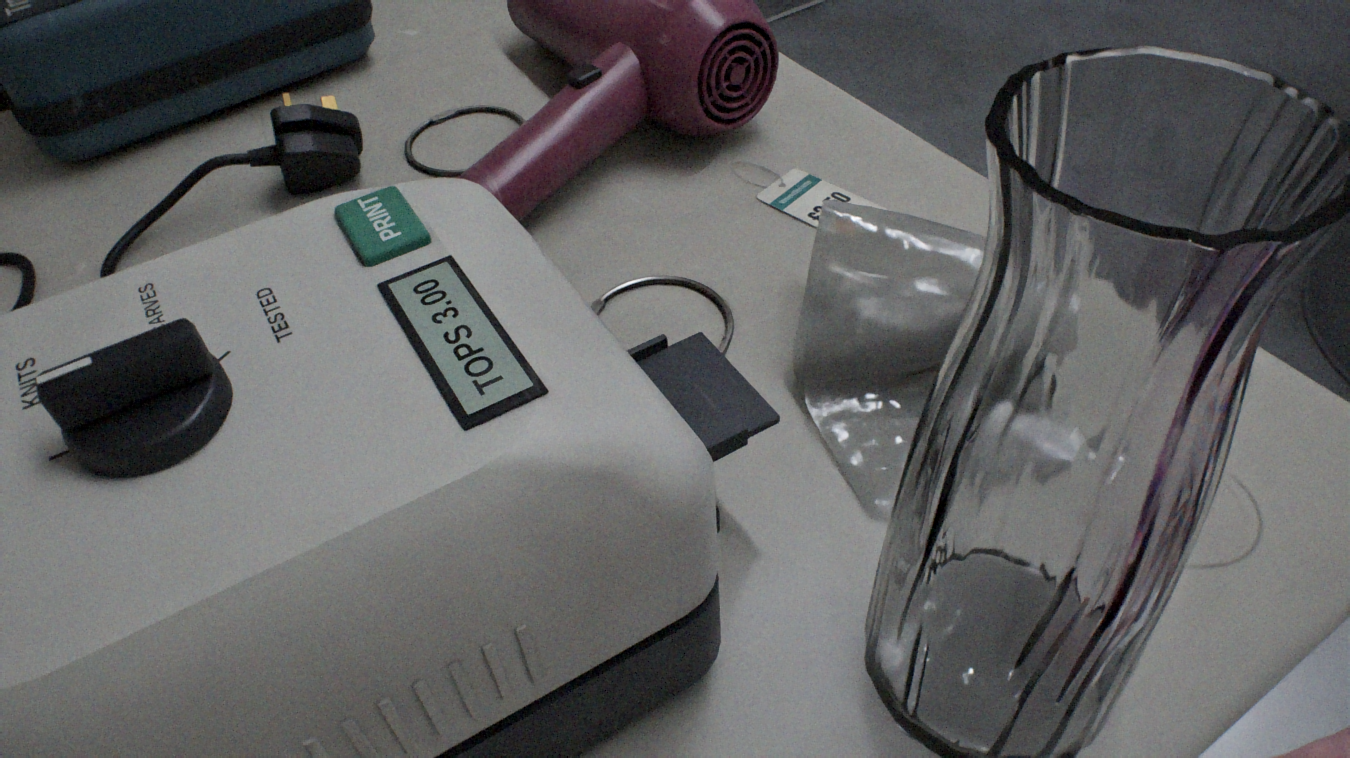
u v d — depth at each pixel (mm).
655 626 276
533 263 282
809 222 493
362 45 618
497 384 233
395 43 656
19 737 186
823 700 319
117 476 222
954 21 2493
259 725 211
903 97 2251
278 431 229
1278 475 371
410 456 221
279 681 208
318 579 206
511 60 630
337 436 227
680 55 490
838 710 317
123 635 193
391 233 273
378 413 231
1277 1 2485
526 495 222
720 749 310
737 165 534
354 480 217
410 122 584
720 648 334
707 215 504
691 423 337
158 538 209
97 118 546
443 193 302
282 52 587
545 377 238
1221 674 317
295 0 577
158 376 223
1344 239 1587
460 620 227
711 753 309
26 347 255
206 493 217
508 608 233
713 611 297
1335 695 294
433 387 236
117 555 207
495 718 260
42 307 266
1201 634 327
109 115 549
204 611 198
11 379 246
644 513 241
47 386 212
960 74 2309
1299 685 297
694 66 488
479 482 218
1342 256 1584
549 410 231
